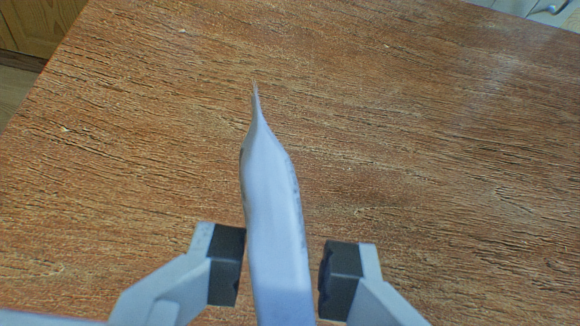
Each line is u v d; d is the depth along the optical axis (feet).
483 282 1.656
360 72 2.112
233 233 0.411
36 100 1.719
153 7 2.092
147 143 1.708
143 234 1.522
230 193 1.661
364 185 1.785
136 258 1.475
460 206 1.815
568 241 1.821
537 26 2.569
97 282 1.414
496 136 2.055
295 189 0.358
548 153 2.058
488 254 1.722
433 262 1.662
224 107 1.862
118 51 1.917
